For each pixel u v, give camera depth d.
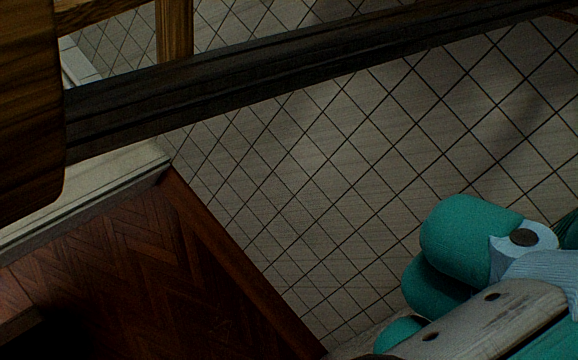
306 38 0.683
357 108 1.742
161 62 0.638
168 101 0.572
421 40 0.787
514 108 1.453
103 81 0.569
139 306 2.968
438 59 1.530
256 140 2.038
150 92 0.558
